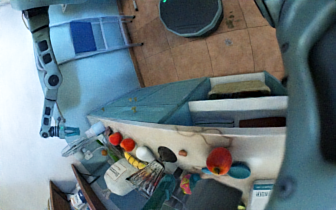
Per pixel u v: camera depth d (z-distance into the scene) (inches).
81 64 34.36
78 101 33.79
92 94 38.62
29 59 17.12
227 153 8.50
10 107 12.09
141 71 59.24
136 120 18.65
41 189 15.50
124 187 20.15
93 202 15.87
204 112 21.89
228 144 9.33
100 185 28.73
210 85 40.13
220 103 19.30
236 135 8.58
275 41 22.67
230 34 30.60
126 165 24.05
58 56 26.35
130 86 54.61
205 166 12.25
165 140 14.09
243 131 8.58
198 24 26.48
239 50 31.36
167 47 45.49
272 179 7.41
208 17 24.17
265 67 28.32
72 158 29.24
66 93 29.95
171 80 51.62
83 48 31.45
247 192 10.20
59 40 25.54
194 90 27.79
